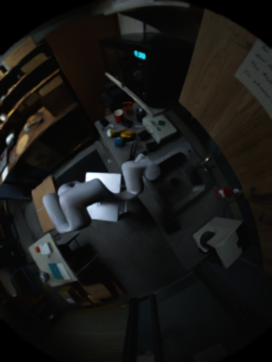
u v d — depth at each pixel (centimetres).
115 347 37.4
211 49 8.4
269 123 10.2
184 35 17.1
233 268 54.4
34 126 96.0
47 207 33.8
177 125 84.9
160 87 31.7
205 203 77.6
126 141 85.6
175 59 20.0
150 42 16.1
